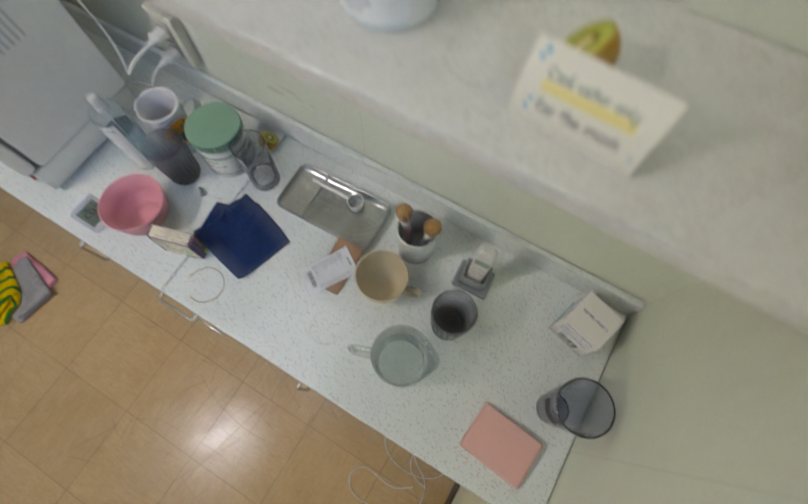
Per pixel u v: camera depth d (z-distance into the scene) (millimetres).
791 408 368
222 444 1481
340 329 806
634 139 275
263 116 930
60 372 1561
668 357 601
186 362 1574
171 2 353
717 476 405
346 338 801
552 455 734
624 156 286
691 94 319
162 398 1532
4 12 666
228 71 875
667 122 257
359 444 1482
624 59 330
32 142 798
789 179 295
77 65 800
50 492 1432
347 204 891
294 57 331
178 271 844
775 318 444
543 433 746
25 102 754
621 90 260
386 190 904
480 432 731
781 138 307
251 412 1516
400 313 816
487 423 736
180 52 865
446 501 1410
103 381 1551
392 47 334
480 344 797
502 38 337
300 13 346
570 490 664
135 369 1565
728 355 483
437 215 885
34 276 1636
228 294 829
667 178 296
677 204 289
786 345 411
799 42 330
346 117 780
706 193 292
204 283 836
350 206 862
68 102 819
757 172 297
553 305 822
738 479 381
